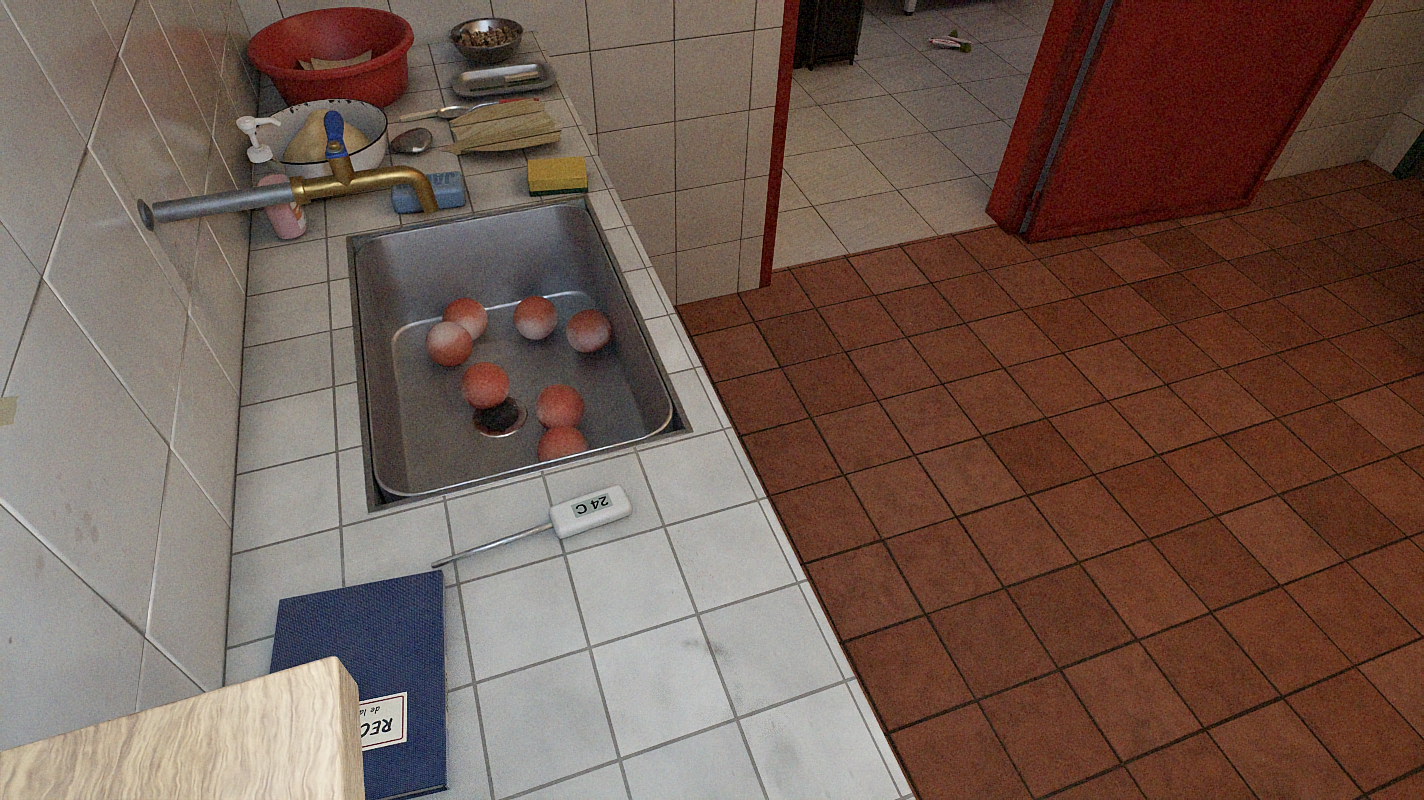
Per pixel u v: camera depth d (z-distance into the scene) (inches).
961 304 97.84
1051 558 73.35
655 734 27.82
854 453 81.38
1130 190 105.22
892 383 88.38
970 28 154.86
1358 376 90.63
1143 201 107.47
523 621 30.63
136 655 23.45
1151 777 60.32
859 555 73.23
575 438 43.04
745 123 81.73
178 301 33.53
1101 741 62.08
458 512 34.00
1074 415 85.67
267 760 7.51
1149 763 61.02
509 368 49.93
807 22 137.08
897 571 72.15
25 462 20.40
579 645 30.01
